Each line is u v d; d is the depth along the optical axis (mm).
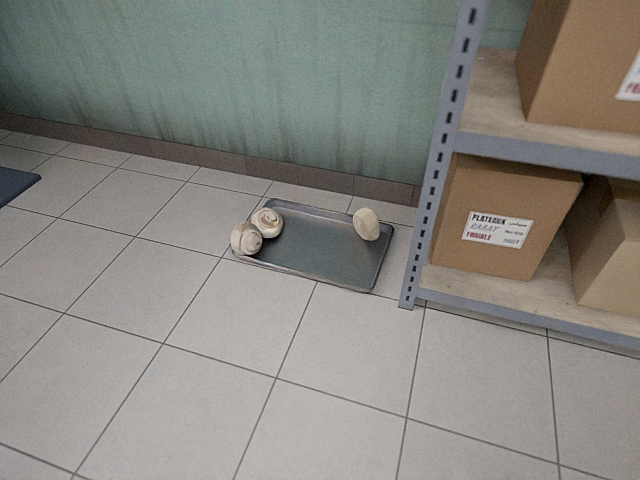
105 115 1482
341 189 1378
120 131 1516
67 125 1579
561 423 838
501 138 659
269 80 1181
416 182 1268
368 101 1132
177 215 1315
